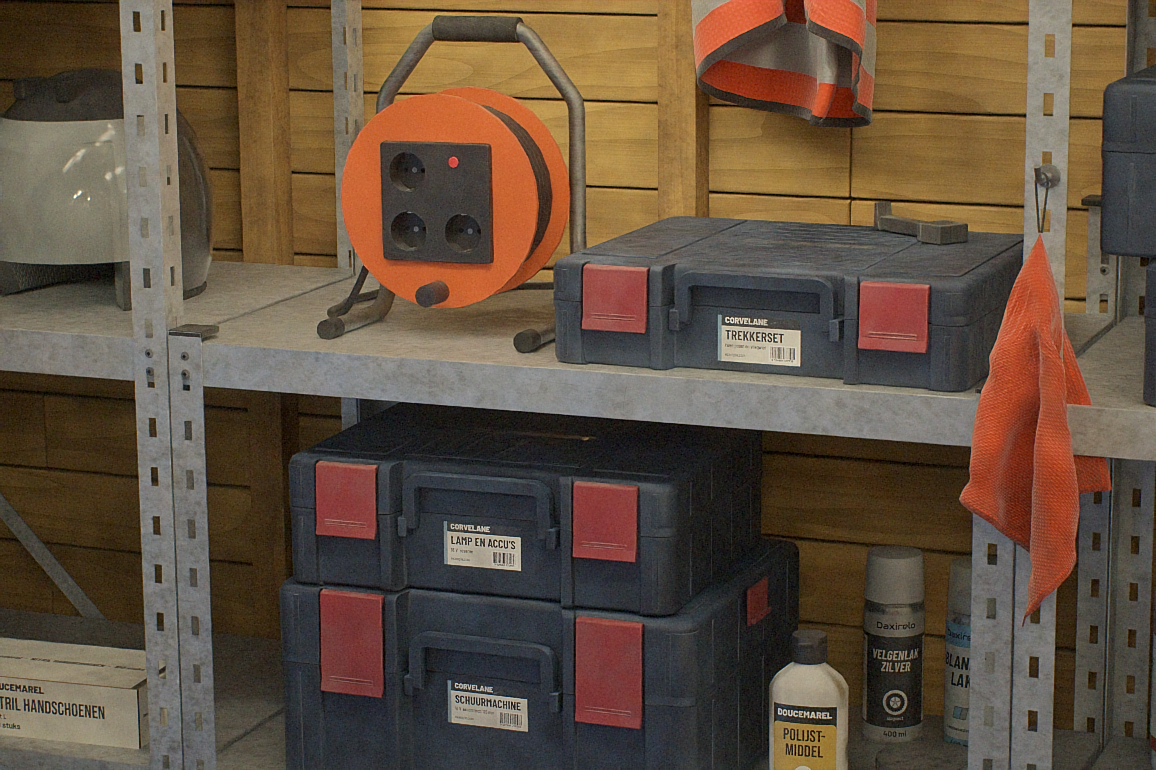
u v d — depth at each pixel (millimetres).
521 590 2794
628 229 3185
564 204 2842
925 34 3017
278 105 3286
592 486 2723
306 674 2872
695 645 2717
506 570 2796
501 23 2845
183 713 2911
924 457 3109
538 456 2819
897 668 2969
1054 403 2451
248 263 3288
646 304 2659
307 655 2867
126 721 2994
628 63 3148
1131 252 2477
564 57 3175
